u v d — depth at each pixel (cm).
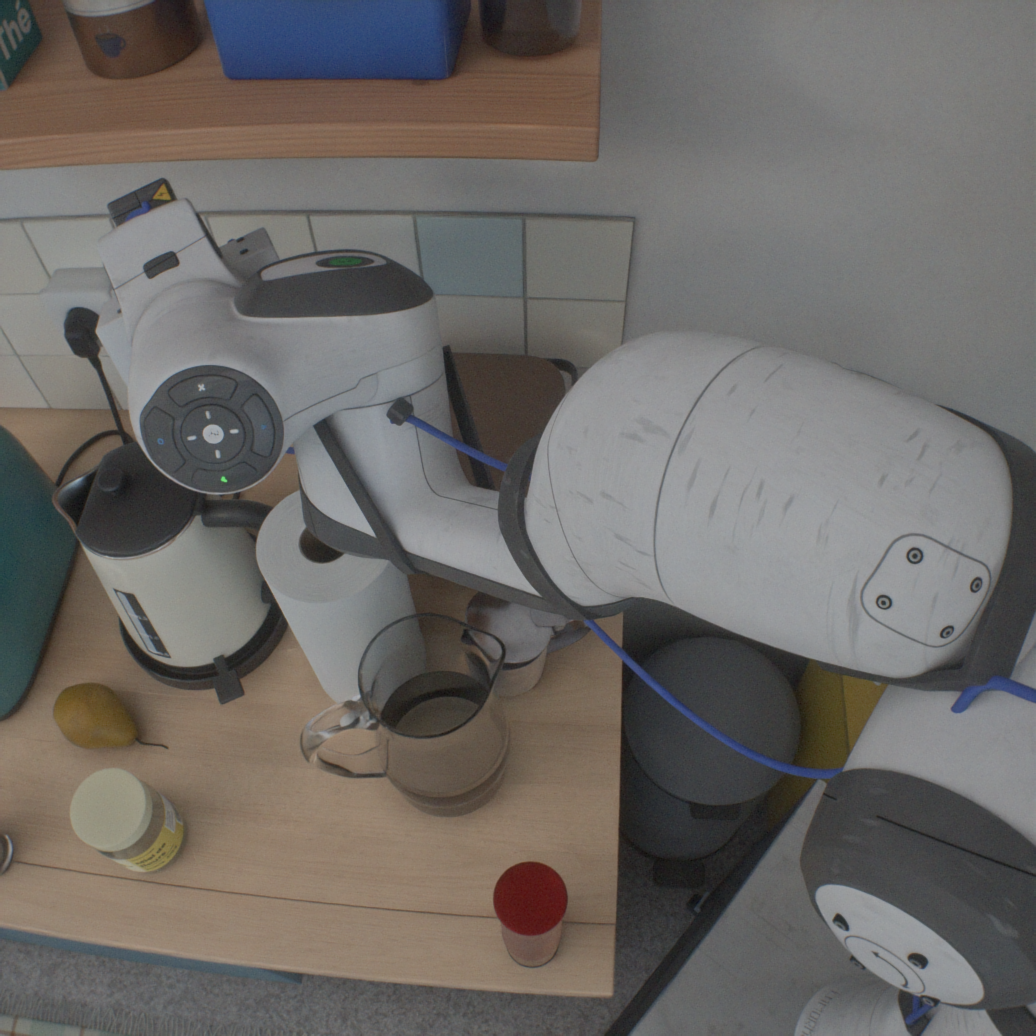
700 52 67.2
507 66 53.5
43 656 90.8
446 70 52.0
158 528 73.9
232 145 51.8
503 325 93.4
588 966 75.6
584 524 35.9
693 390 32.4
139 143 51.7
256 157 52.5
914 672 29.7
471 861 80.7
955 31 63.1
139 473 76.5
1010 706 28.9
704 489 31.0
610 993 74.4
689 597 33.5
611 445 33.7
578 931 77.2
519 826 82.3
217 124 51.0
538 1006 152.6
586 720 87.7
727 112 71.6
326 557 77.5
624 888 163.5
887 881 27.5
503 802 83.6
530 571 41.6
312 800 83.7
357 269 48.1
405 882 79.7
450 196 81.0
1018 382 95.4
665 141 74.5
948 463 27.6
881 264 83.6
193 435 44.1
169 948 76.3
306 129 50.7
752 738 131.9
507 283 88.4
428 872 80.2
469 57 54.1
